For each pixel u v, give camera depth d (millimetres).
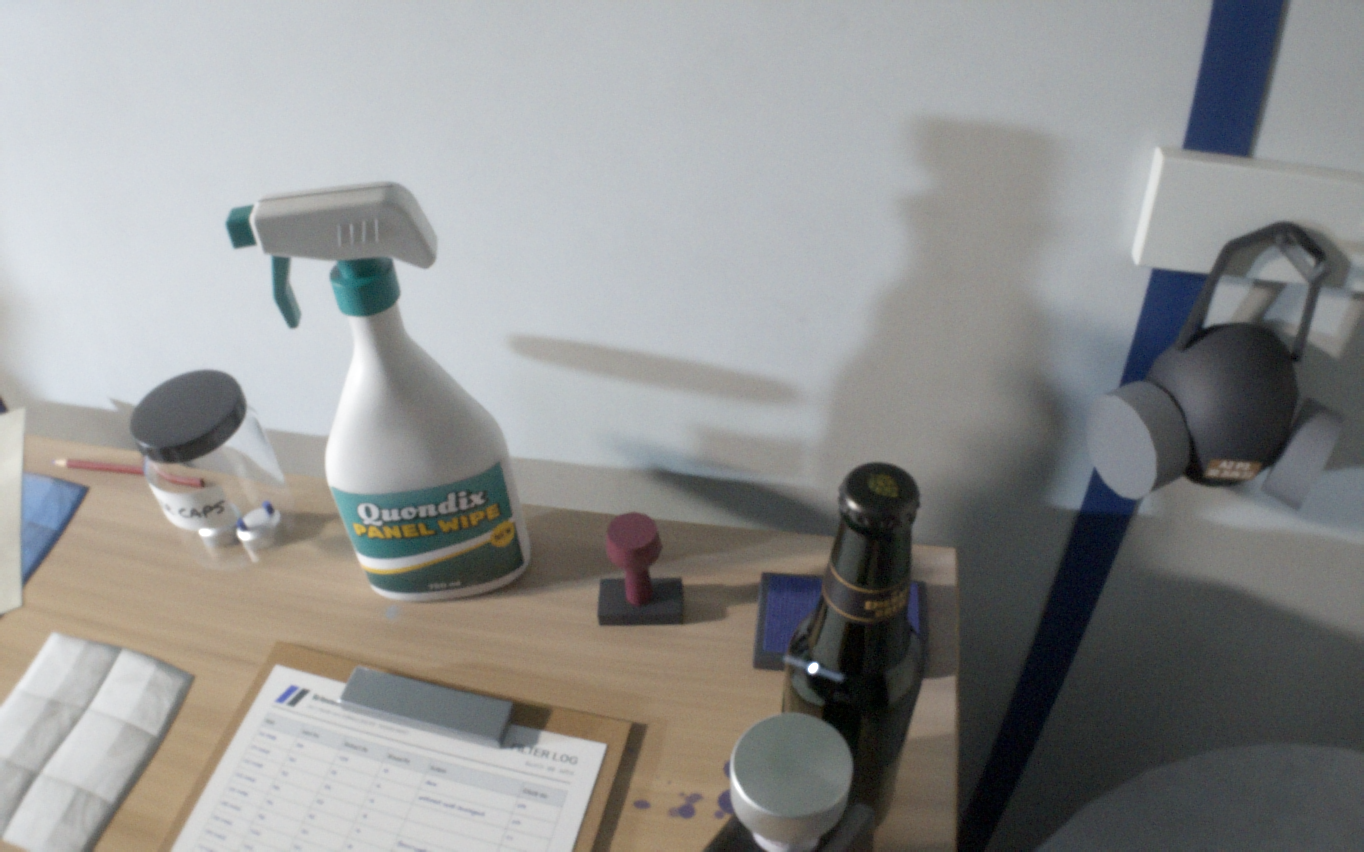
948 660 541
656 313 627
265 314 692
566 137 557
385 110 565
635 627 572
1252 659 744
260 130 589
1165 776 599
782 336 621
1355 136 455
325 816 473
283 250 440
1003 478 663
